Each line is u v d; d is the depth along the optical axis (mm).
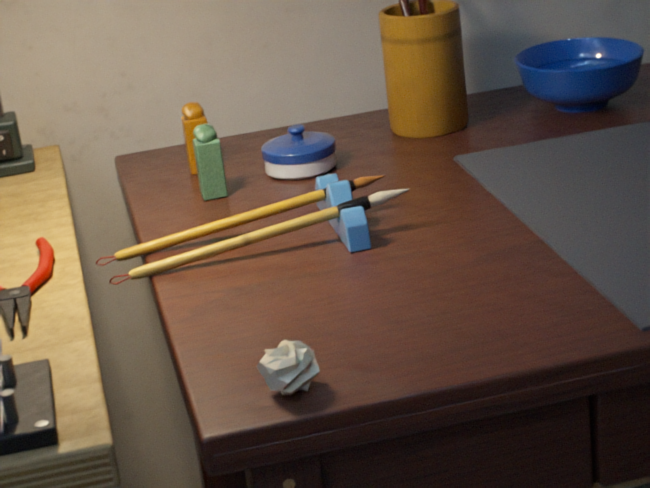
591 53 1429
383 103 1484
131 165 1379
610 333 918
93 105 1418
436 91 1334
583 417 950
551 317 950
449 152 1303
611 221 1090
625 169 1196
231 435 853
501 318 958
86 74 1406
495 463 947
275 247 1129
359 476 927
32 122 1410
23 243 1147
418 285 1026
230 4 1414
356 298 1017
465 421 885
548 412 943
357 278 1051
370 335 957
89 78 1408
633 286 974
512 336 930
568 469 961
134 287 1490
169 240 1146
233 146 1398
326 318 991
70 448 814
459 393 877
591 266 1014
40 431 814
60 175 1307
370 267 1068
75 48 1395
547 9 1489
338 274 1063
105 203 1454
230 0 1413
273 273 1079
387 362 916
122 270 1481
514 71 1504
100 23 1393
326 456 917
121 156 1411
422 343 936
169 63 1421
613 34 1514
